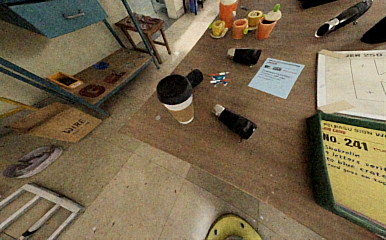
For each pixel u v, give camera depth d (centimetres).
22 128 99.8
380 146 21.1
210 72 35.7
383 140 21.4
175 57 185.0
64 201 88.4
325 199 16.8
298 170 20.1
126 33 158.9
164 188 88.3
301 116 25.5
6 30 109.9
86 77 133.0
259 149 22.2
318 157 19.4
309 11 49.0
